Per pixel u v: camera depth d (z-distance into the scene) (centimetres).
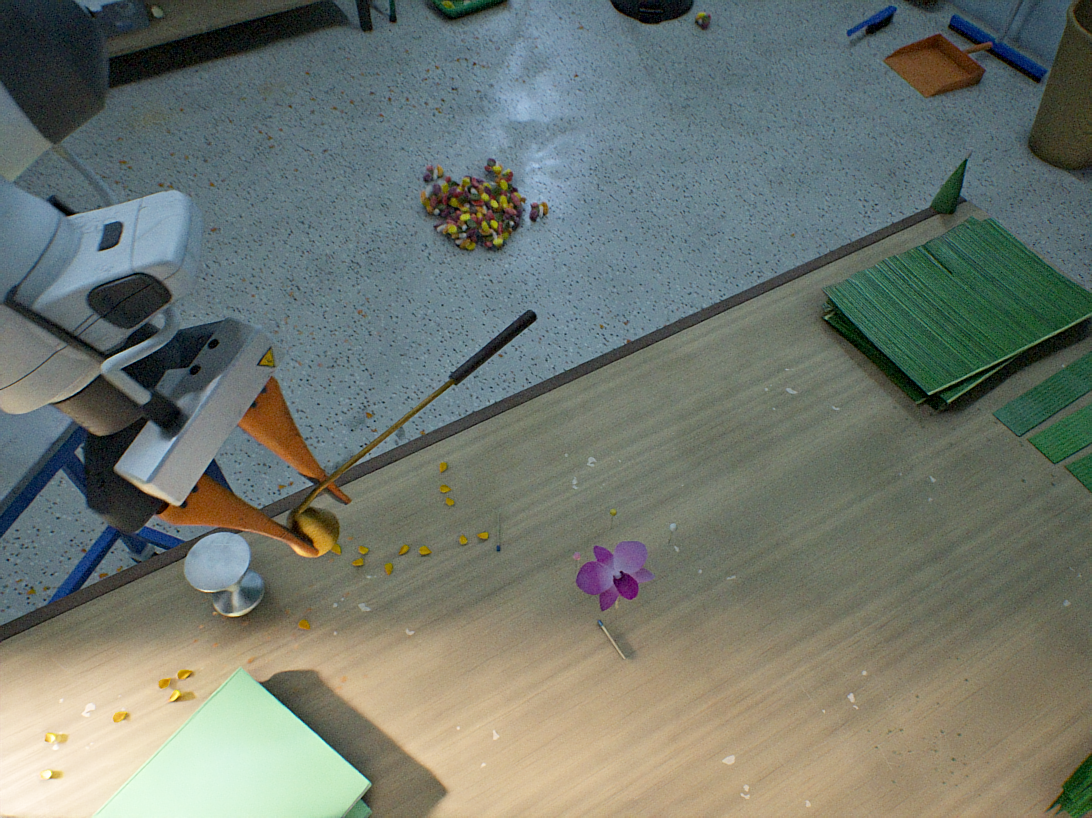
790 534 90.5
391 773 75.9
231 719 76.9
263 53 301.4
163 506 45.2
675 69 296.3
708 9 320.6
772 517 91.7
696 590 86.6
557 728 78.3
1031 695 80.3
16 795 74.7
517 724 78.5
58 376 37.7
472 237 239.1
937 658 82.4
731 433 98.3
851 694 80.3
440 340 220.7
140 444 38.6
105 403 40.8
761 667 81.8
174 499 38.8
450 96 286.1
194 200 253.6
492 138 272.3
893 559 88.8
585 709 79.4
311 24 313.2
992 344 103.2
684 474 95.0
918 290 108.6
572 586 86.8
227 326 41.1
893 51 303.7
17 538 185.7
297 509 52.6
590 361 104.8
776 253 240.7
